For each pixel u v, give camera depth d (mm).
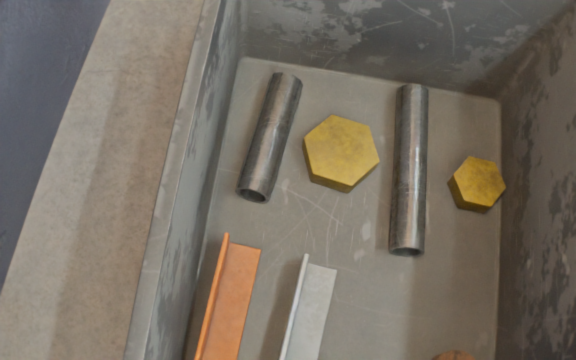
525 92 561
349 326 534
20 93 485
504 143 600
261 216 565
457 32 536
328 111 608
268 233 560
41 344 512
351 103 613
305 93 614
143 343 347
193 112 402
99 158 578
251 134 594
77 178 570
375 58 594
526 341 473
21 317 519
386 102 617
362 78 624
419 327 538
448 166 596
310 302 536
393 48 574
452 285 553
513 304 513
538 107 526
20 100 488
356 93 618
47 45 515
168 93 608
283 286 543
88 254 544
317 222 567
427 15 522
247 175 547
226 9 472
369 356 526
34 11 473
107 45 624
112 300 531
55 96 560
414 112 579
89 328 521
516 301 508
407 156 564
